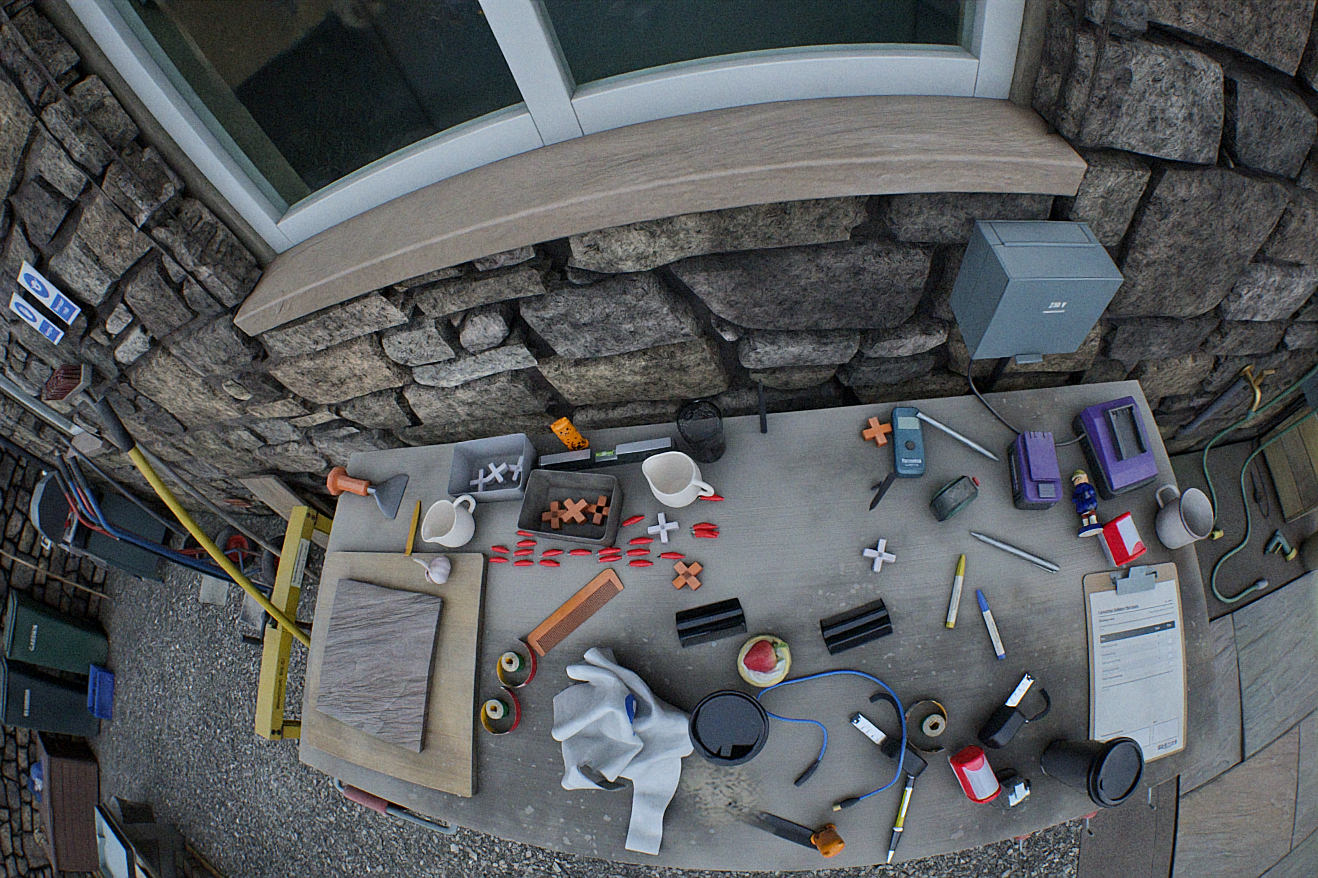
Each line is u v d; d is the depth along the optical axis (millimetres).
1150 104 289
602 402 1006
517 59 481
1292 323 506
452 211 573
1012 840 825
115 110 335
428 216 587
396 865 1163
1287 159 222
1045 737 460
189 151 490
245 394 988
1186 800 606
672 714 593
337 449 1259
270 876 1137
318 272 618
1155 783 340
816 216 561
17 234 363
